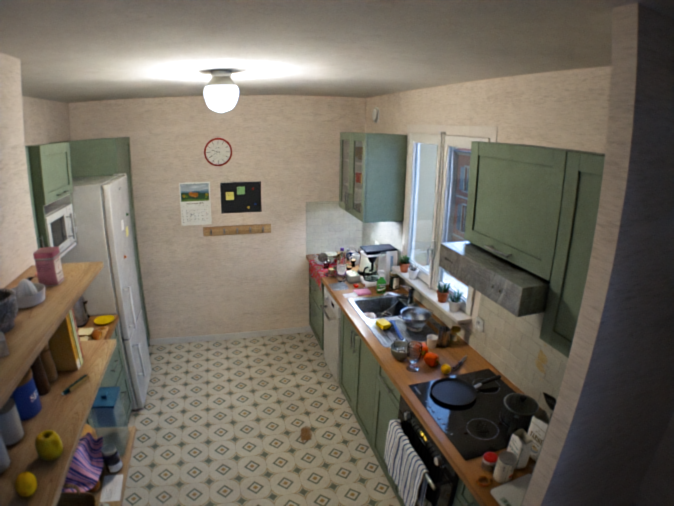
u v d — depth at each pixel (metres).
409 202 3.258
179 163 3.766
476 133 2.320
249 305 4.322
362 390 2.838
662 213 0.852
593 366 0.917
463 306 2.564
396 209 3.351
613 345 0.920
